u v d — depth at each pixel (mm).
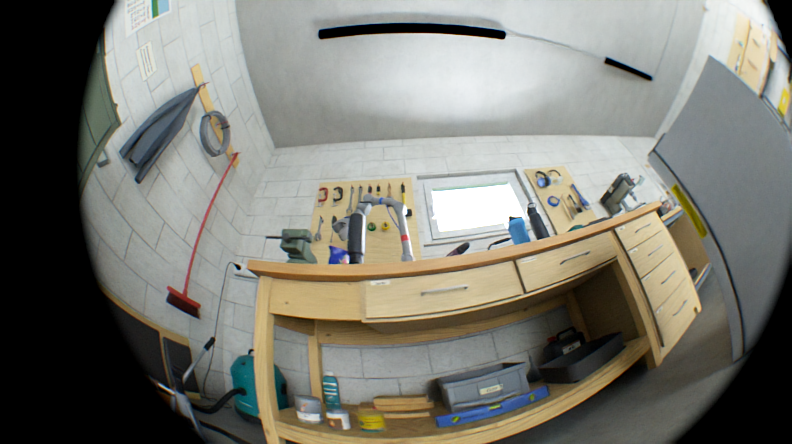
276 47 1434
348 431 337
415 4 1487
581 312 1108
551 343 927
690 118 380
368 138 2316
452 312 700
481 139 2521
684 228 1159
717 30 1105
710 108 301
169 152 633
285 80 1666
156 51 370
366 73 1827
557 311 1213
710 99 297
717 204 274
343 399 713
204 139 898
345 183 1851
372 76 1859
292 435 218
